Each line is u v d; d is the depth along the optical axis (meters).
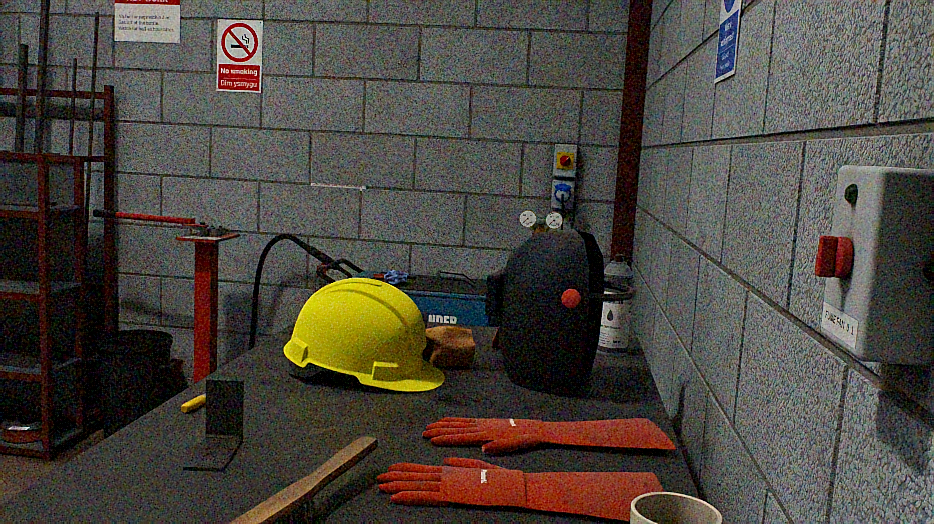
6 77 3.573
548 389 1.393
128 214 3.226
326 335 1.352
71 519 0.850
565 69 3.267
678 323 1.911
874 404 0.717
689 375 1.704
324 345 1.353
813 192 0.938
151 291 3.611
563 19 3.243
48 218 3.074
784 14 1.124
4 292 3.115
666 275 2.187
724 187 1.468
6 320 3.407
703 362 1.556
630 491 0.969
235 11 3.406
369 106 3.385
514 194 3.355
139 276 3.610
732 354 1.306
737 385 1.262
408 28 3.325
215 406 1.091
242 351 3.592
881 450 0.694
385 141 3.395
